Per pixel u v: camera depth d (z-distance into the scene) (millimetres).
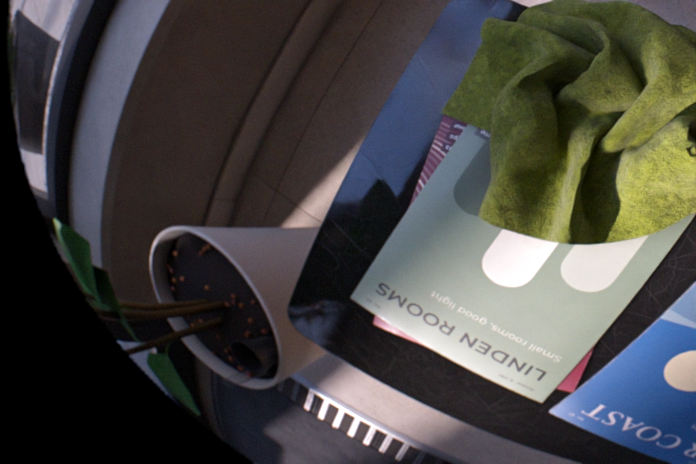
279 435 597
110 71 443
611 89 419
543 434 350
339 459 597
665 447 341
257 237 511
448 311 386
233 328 398
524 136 394
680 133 386
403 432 663
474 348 374
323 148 858
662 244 408
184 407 425
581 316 387
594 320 386
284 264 493
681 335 384
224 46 686
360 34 927
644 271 401
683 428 350
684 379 369
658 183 392
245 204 816
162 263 415
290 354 389
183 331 311
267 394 653
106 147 409
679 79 413
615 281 398
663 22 442
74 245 176
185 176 659
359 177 433
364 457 613
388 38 924
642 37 436
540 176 408
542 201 404
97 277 186
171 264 422
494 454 657
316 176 841
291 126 870
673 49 421
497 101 410
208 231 436
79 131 413
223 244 423
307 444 602
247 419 598
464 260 402
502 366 369
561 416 355
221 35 670
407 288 391
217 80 694
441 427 676
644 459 339
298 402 659
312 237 636
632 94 426
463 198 419
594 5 470
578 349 377
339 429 643
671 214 402
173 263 423
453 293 392
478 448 661
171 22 488
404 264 398
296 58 881
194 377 623
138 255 516
